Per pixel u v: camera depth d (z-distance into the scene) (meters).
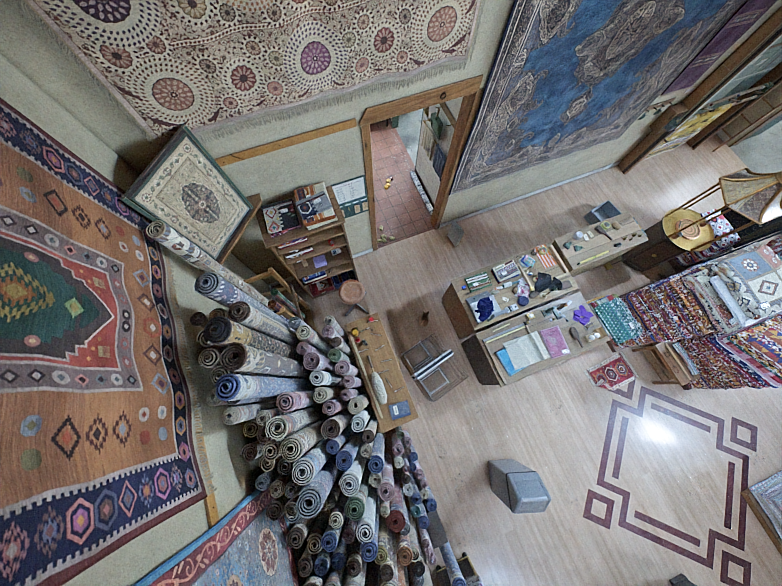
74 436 1.011
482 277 3.603
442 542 3.149
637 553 3.478
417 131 5.353
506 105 2.762
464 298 3.544
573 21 2.207
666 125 4.140
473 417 3.908
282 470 1.938
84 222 1.367
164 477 1.292
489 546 3.483
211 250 2.352
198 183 2.044
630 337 3.455
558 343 3.403
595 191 5.003
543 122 3.196
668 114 4.055
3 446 0.824
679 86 3.589
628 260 4.490
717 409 3.971
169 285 1.859
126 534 1.055
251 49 1.631
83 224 1.356
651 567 3.438
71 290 1.171
